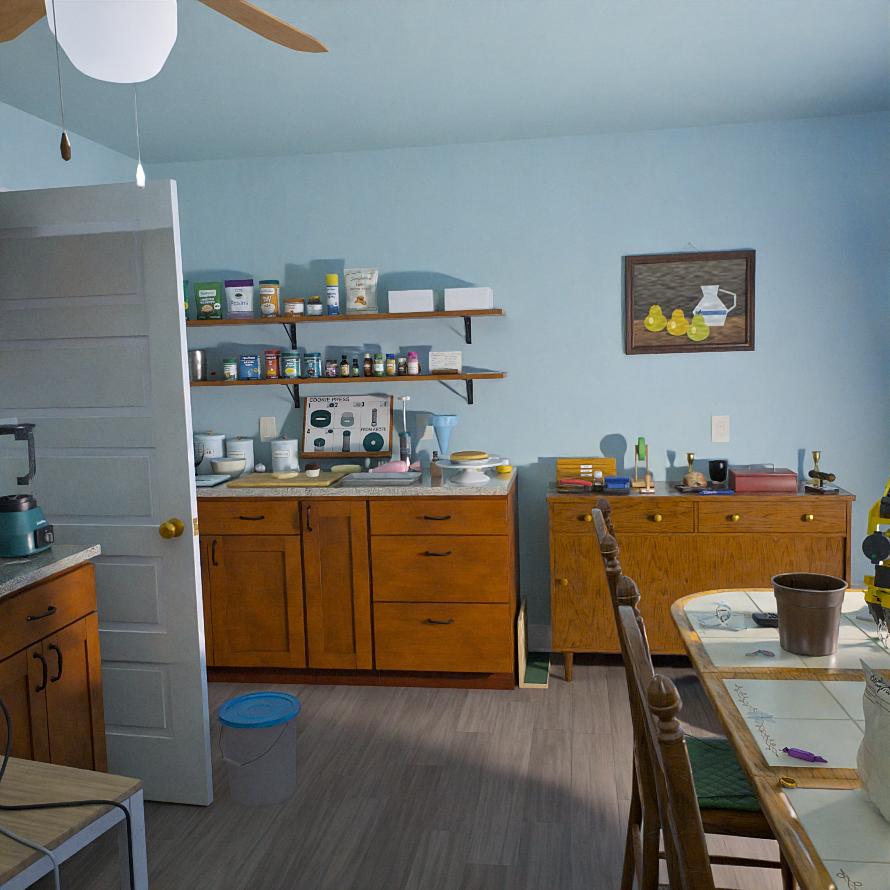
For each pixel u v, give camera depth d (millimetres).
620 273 4158
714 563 3822
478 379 4314
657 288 4129
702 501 3783
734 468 4008
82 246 2859
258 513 3902
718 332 4109
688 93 3508
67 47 1545
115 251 2834
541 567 4367
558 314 4222
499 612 3783
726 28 2808
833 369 4061
